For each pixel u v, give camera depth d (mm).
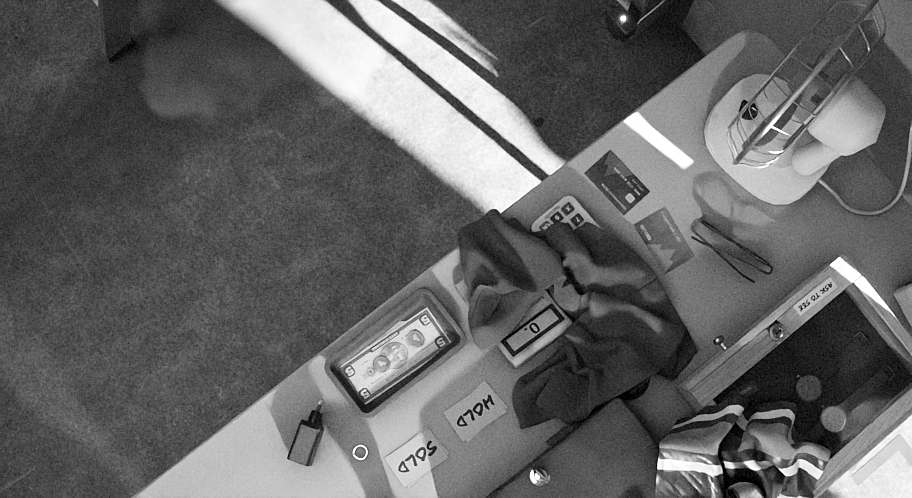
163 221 2503
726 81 1788
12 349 2458
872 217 1754
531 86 2554
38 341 2461
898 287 1737
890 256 1745
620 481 1585
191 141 2532
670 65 2563
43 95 2548
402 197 2513
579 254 1685
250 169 2522
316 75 2556
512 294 1708
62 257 2490
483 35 2572
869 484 2418
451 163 2526
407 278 2485
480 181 2519
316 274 2486
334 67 2559
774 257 1744
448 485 1689
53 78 2554
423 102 2547
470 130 2537
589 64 2562
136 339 2462
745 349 1646
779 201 1740
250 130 2536
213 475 1690
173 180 2518
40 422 2433
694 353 1716
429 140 2533
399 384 1706
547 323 1702
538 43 2570
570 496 1581
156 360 2455
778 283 1738
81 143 2530
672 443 1568
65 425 2432
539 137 2535
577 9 2583
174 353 2458
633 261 1714
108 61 2560
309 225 2503
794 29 2140
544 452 1648
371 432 1701
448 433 1701
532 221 1751
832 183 1763
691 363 1718
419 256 2493
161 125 2537
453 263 1741
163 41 2568
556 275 1670
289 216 2506
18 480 2413
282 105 2545
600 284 1701
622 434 1595
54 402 2440
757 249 1746
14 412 2436
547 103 2548
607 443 1593
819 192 1760
